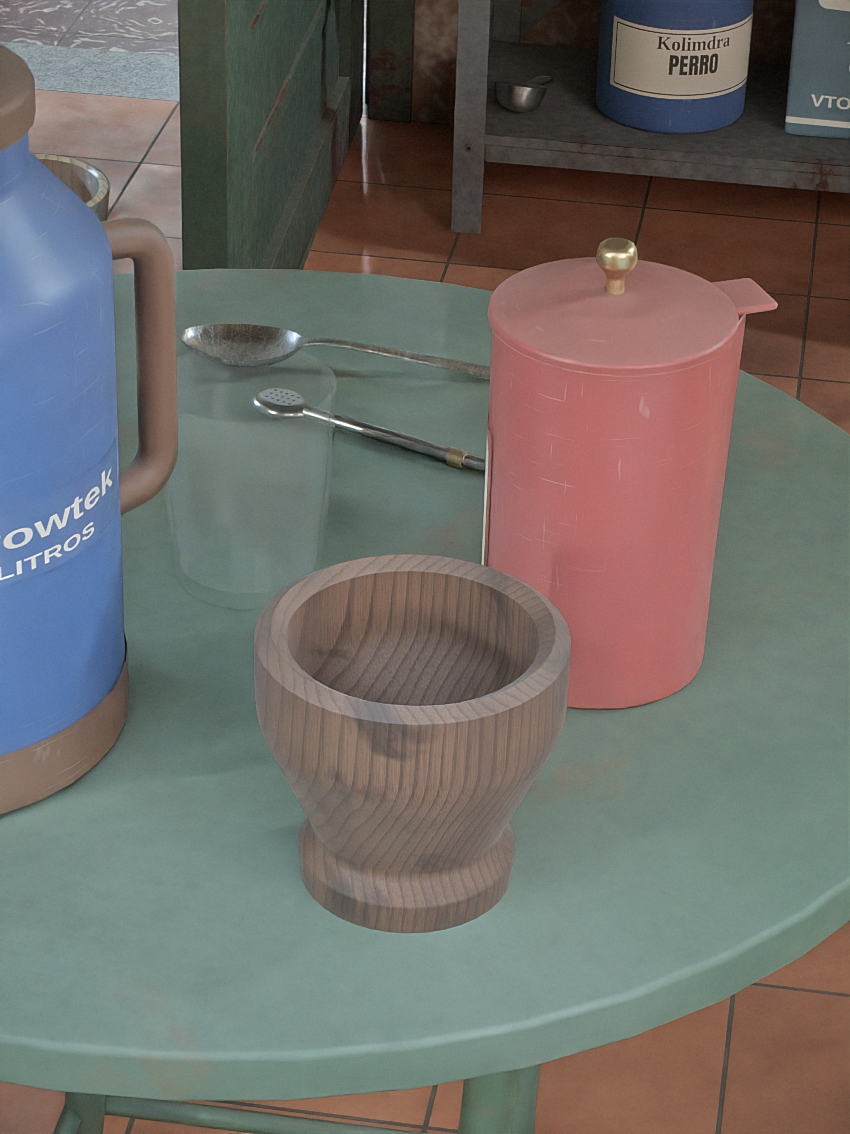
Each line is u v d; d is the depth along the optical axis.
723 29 3.177
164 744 1.116
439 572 1.037
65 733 1.071
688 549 1.119
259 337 1.404
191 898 1.033
